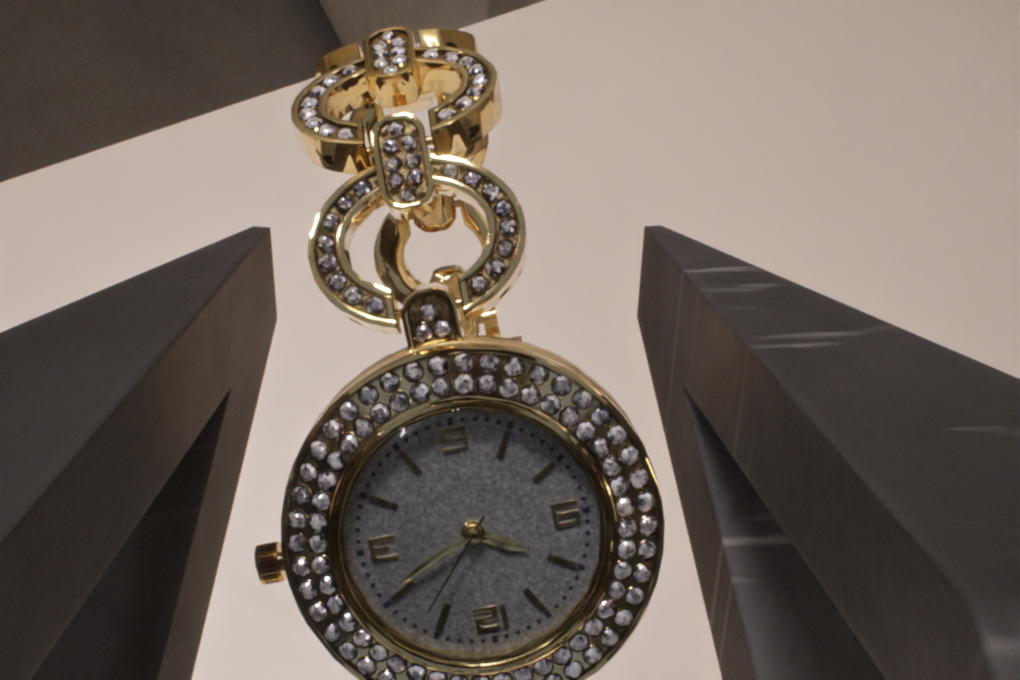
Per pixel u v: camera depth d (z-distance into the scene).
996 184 0.512
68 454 0.092
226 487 0.132
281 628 0.427
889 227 0.502
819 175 0.511
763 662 0.116
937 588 0.079
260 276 0.139
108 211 0.490
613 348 0.475
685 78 0.527
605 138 0.513
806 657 0.116
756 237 0.497
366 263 0.485
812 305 0.120
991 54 0.539
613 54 0.531
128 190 0.494
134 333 0.112
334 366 0.467
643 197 0.503
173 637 0.117
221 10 1.716
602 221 0.497
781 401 0.104
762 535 0.123
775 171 0.510
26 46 1.679
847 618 0.093
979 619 0.074
